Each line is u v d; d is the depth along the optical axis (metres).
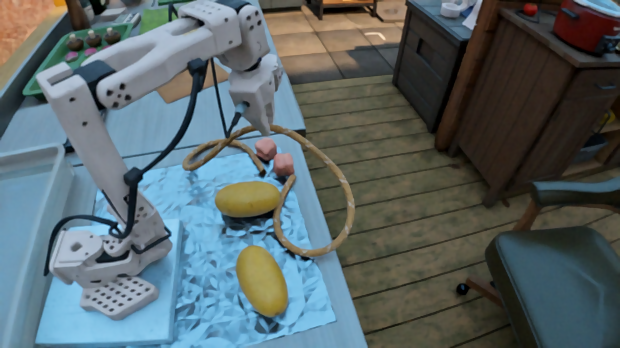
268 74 0.340
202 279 0.385
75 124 0.205
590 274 0.838
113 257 0.315
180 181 0.491
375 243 1.448
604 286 0.810
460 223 1.526
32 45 0.844
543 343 0.750
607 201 0.903
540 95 1.161
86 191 0.472
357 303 1.257
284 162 0.486
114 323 0.324
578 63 0.946
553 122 1.169
